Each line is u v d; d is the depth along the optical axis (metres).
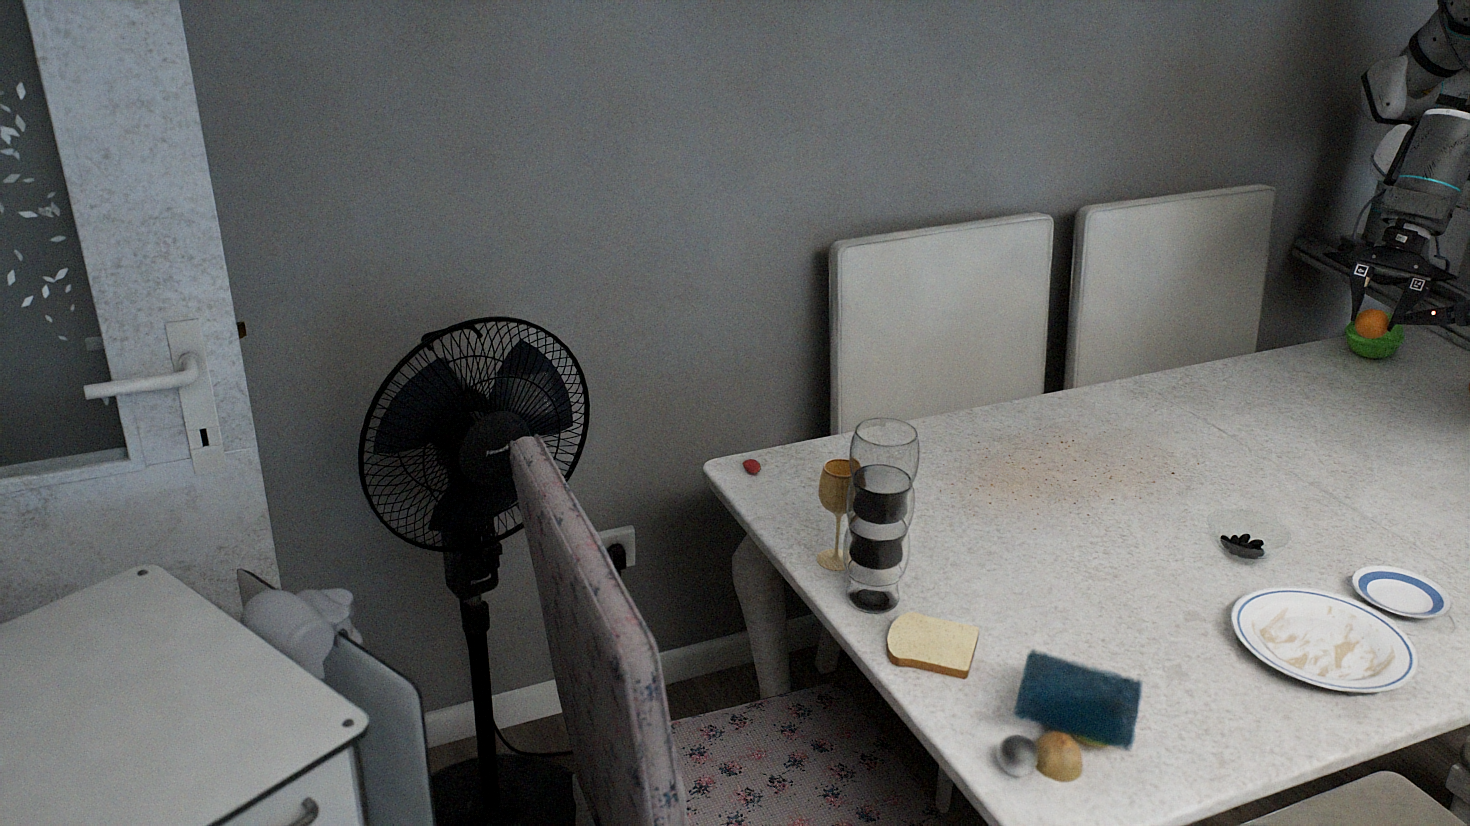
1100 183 2.572
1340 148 2.809
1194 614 1.623
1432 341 2.438
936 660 1.504
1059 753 1.344
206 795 1.148
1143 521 1.824
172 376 1.554
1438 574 1.718
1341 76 2.717
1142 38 2.460
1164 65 2.510
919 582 1.673
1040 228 2.422
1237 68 2.590
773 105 2.197
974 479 1.923
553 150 2.069
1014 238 2.400
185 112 1.491
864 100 2.267
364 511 2.208
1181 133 2.603
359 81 1.901
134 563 1.701
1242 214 2.607
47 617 1.381
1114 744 1.356
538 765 2.383
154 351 1.593
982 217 2.487
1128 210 2.495
